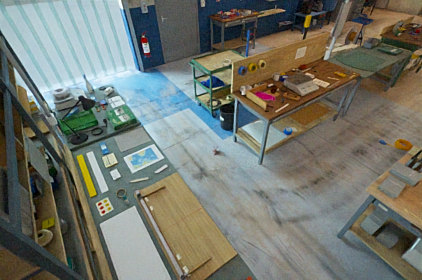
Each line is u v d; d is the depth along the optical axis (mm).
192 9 5329
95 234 1536
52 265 955
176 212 1728
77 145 2289
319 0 7615
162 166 2081
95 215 1730
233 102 4096
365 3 8090
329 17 7804
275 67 3244
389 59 3940
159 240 1574
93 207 1780
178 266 1432
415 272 2029
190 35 5673
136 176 1999
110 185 1931
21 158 1326
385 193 1853
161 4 4885
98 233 1628
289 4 6894
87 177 1979
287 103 2842
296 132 3427
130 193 1872
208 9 5554
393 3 8904
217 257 1490
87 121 2565
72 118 2573
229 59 3746
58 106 2678
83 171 2028
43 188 1530
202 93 4264
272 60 3122
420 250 1970
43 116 1902
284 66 3350
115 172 2023
